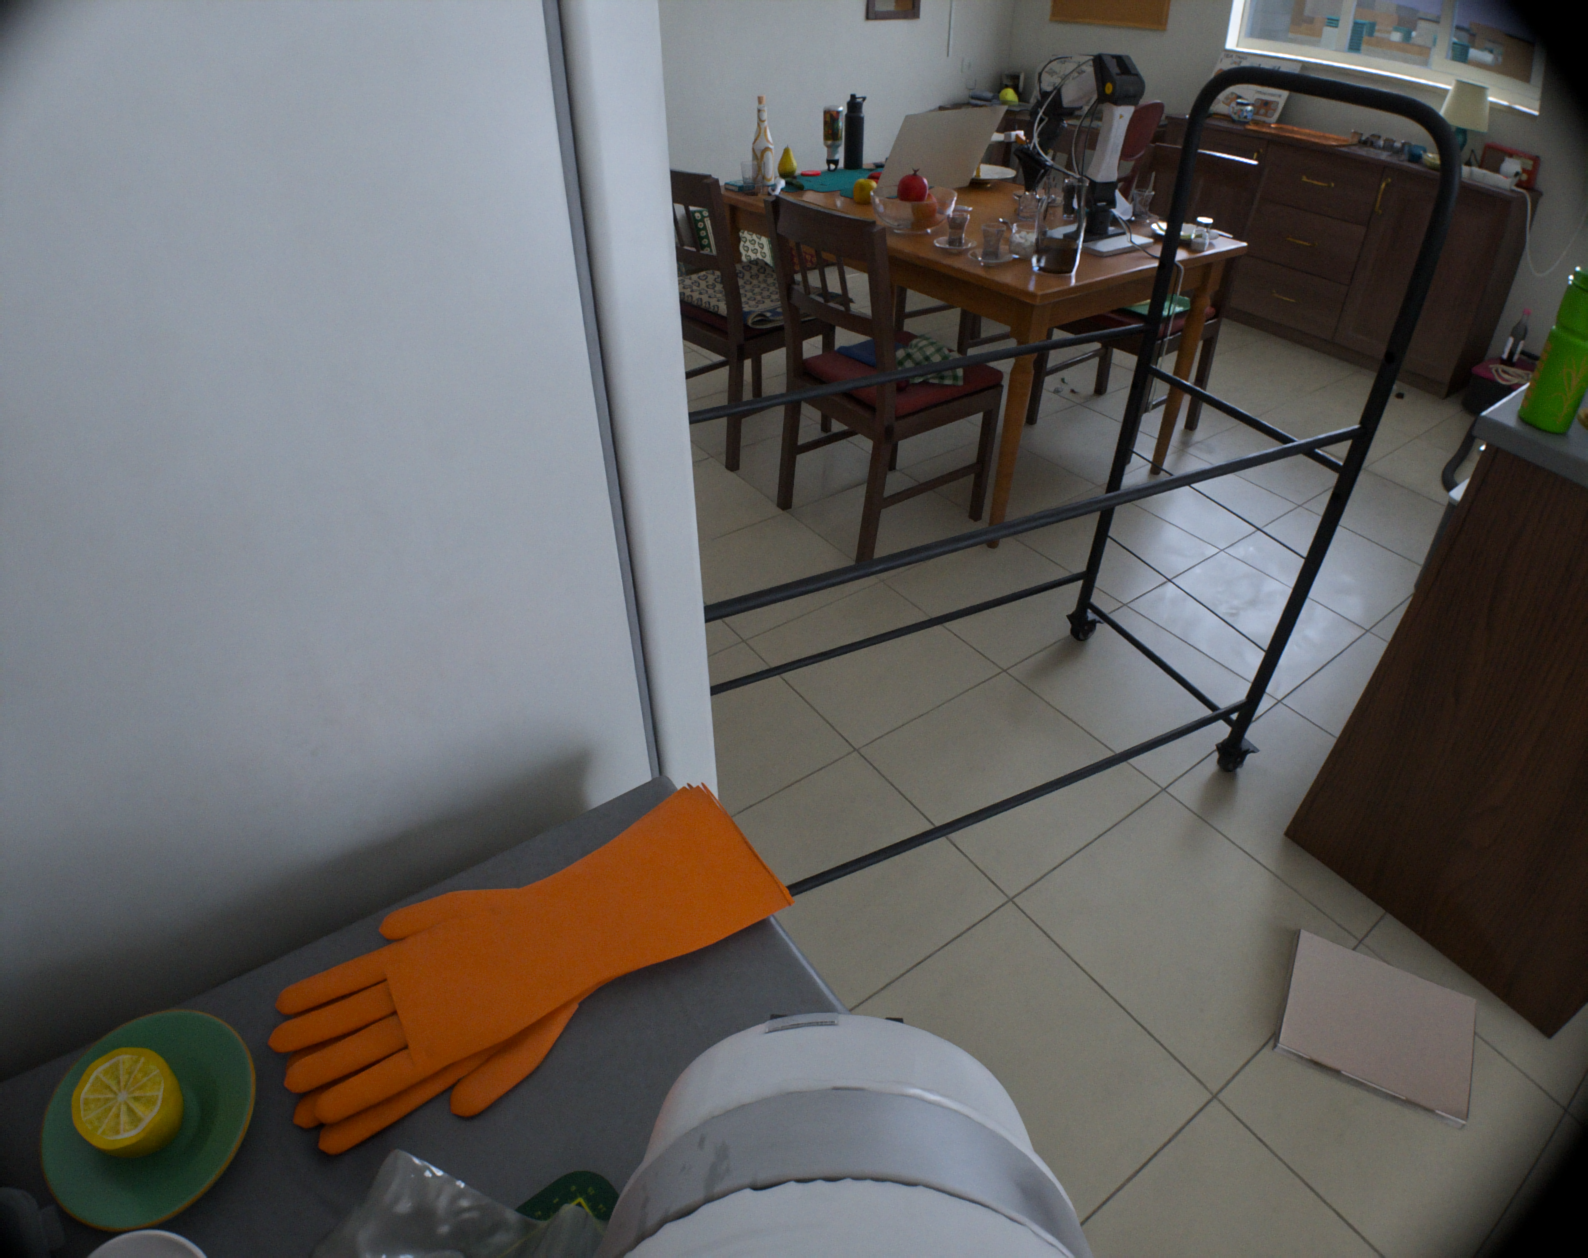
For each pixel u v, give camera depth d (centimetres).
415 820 58.7
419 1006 45.4
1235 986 136.9
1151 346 161.3
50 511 36.6
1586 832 109.9
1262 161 345.5
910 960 144.3
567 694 60.5
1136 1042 130.7
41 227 31.0
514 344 45.4
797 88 417.9
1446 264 299.2
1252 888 151.8
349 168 36.6
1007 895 153.8
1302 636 207.7
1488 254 284.2
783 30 397.4
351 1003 45.7
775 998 47.3
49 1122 39.1
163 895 50.2
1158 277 153.6
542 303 45.1
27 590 37.6
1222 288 264.7
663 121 43.6
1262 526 248.1
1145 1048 129.8
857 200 262.4
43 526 36.7
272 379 39.5
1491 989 130.4
